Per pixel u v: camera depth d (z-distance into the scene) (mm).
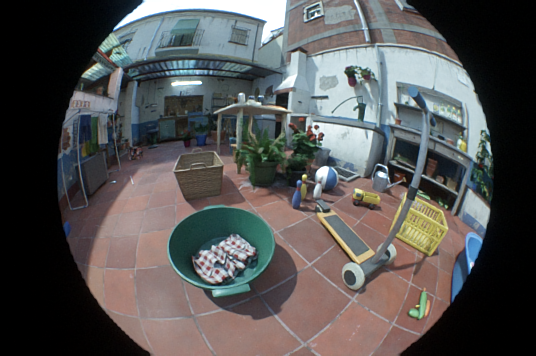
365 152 1514
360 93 1983
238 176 1334
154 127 3579
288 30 2867
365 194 958
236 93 5037
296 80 2731
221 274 371
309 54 2660
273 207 888
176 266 274
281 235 653
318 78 2662
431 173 971
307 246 587
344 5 1034
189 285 319
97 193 516
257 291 362
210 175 857
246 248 522
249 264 464
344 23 1458
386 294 264
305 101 2975
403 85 1187
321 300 323
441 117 735
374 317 189
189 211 734
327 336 177
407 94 1219
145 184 938
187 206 776
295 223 750
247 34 3905
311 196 1062
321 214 728
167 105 3584
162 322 121
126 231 405
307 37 2467
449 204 798
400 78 1201
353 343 115
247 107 1159
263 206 890
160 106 3433
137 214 563
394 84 1354
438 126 880
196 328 166
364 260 409
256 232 547
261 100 1240
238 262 460
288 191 1119
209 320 214
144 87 2651
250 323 237
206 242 536
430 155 1134
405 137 1172
